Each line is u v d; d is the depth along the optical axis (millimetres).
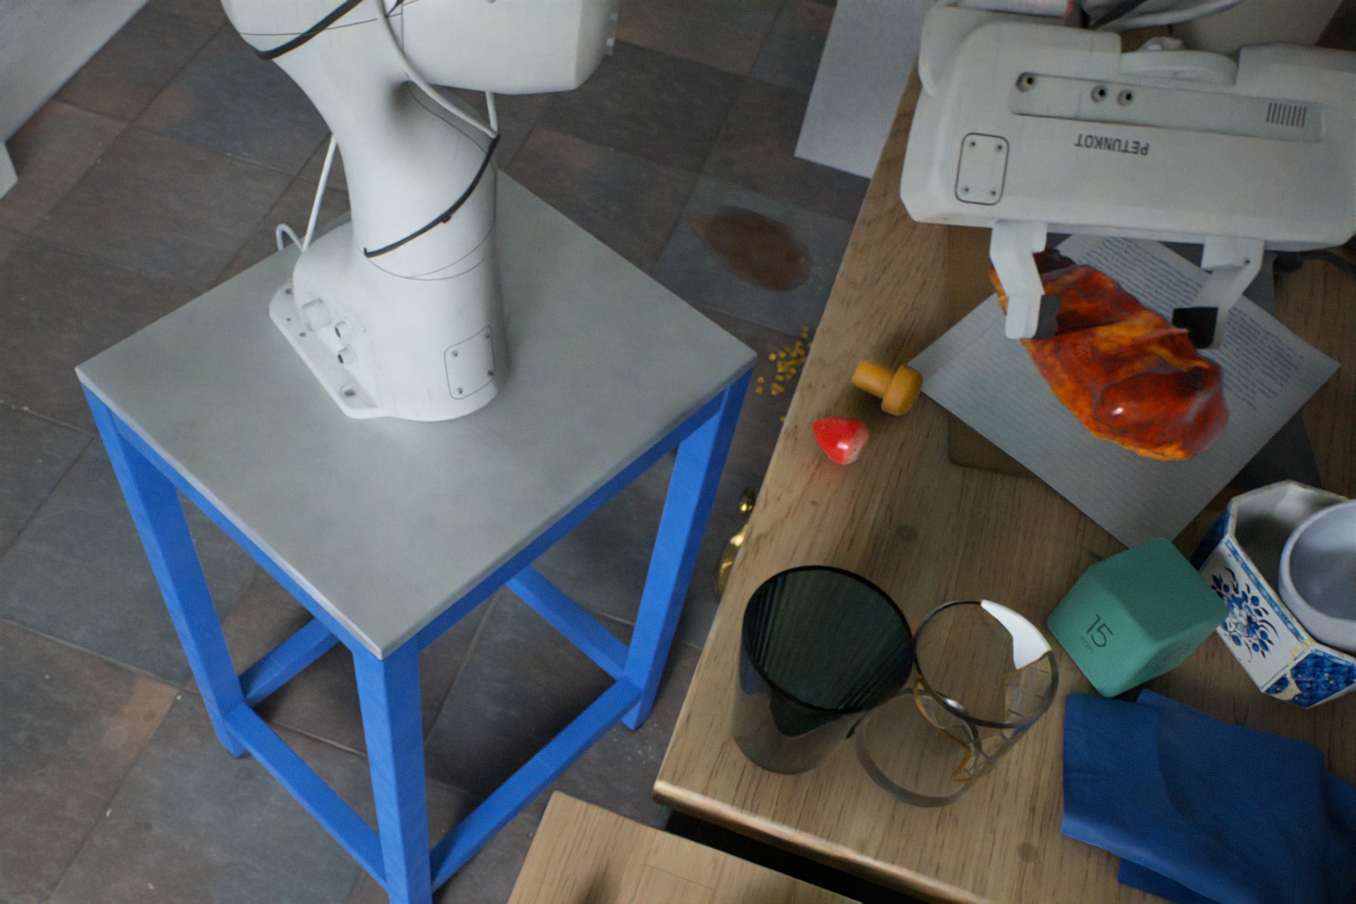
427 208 842
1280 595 704
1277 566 782
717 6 2658
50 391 1931
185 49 2420
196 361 1021
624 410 1033
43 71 2265
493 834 1479
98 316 2025
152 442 978
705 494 1232
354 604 908
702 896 637
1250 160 497
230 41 2446
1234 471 823
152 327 1037
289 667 1557
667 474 1949
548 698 1715
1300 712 730
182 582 1256
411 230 858
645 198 2301
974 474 808
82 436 1890
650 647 1489
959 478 805
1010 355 863
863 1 2116
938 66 483
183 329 1039
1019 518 792
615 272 1122
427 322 932
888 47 2165
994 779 688
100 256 2099
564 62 743
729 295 2180
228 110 2333
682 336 1086
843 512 782
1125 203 493
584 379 1048
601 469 997
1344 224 509
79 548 1781
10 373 1944
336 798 1462
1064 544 783
